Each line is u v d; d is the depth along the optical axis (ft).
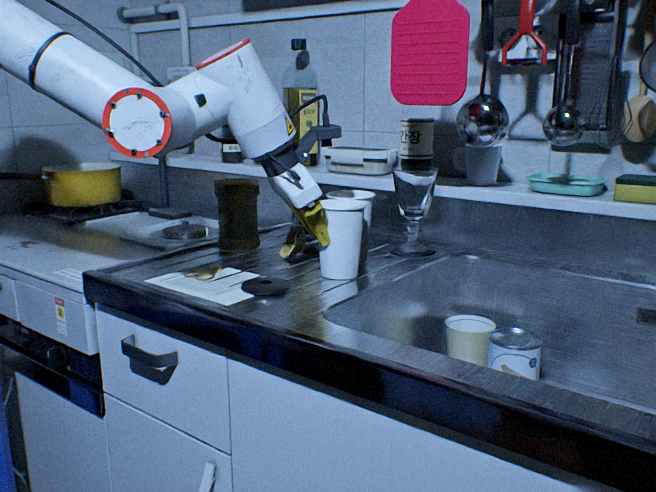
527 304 3.333
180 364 2.836
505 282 3.390
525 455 1.786
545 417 1.732
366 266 3.275
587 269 3.207
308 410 2.375
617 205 3.107
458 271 3.502
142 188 5.574
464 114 3.180
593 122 3.269
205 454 2.850
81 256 3.759
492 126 3.121
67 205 4.767
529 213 3.421
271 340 2.356
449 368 2.075
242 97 2.637
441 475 2.045
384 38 4.146
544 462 1.753
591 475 1.675
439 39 2.882
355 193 3.439
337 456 2.326
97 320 3.217
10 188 5.100
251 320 2.458
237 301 2.737
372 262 3.350
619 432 1.649
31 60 2.298
